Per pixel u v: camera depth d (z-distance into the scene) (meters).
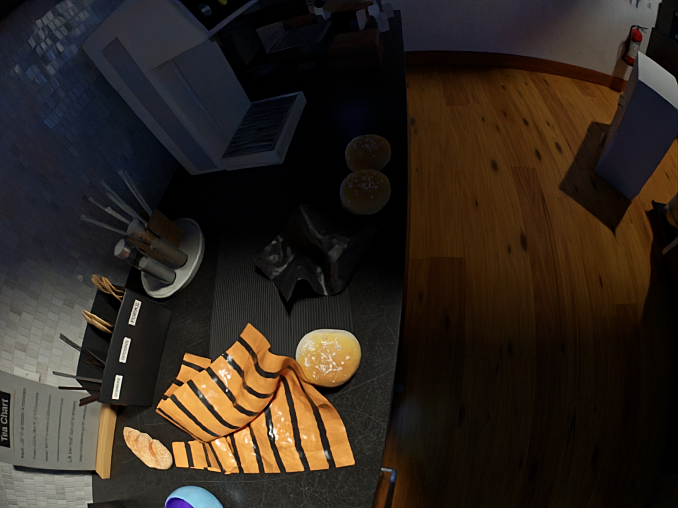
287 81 0.807
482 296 1.162
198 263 0.523
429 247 1.345
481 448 0.855
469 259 1.259
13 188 0.273
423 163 1.597
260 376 0.330
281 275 0.463
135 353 0.394
